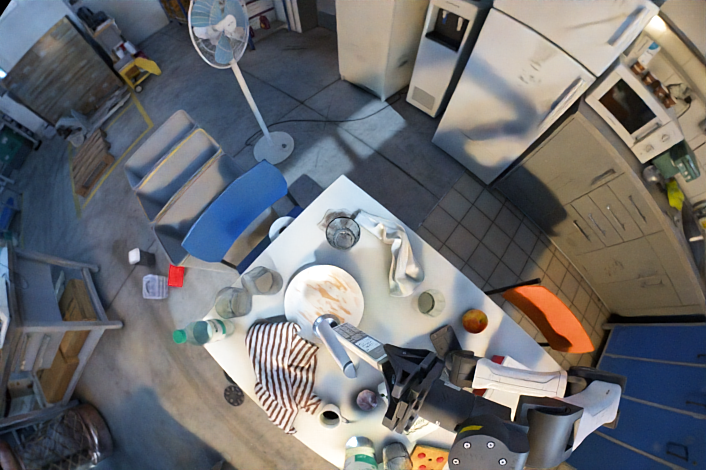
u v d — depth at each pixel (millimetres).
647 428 448
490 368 394
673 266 608
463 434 149
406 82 1759
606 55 405
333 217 660
